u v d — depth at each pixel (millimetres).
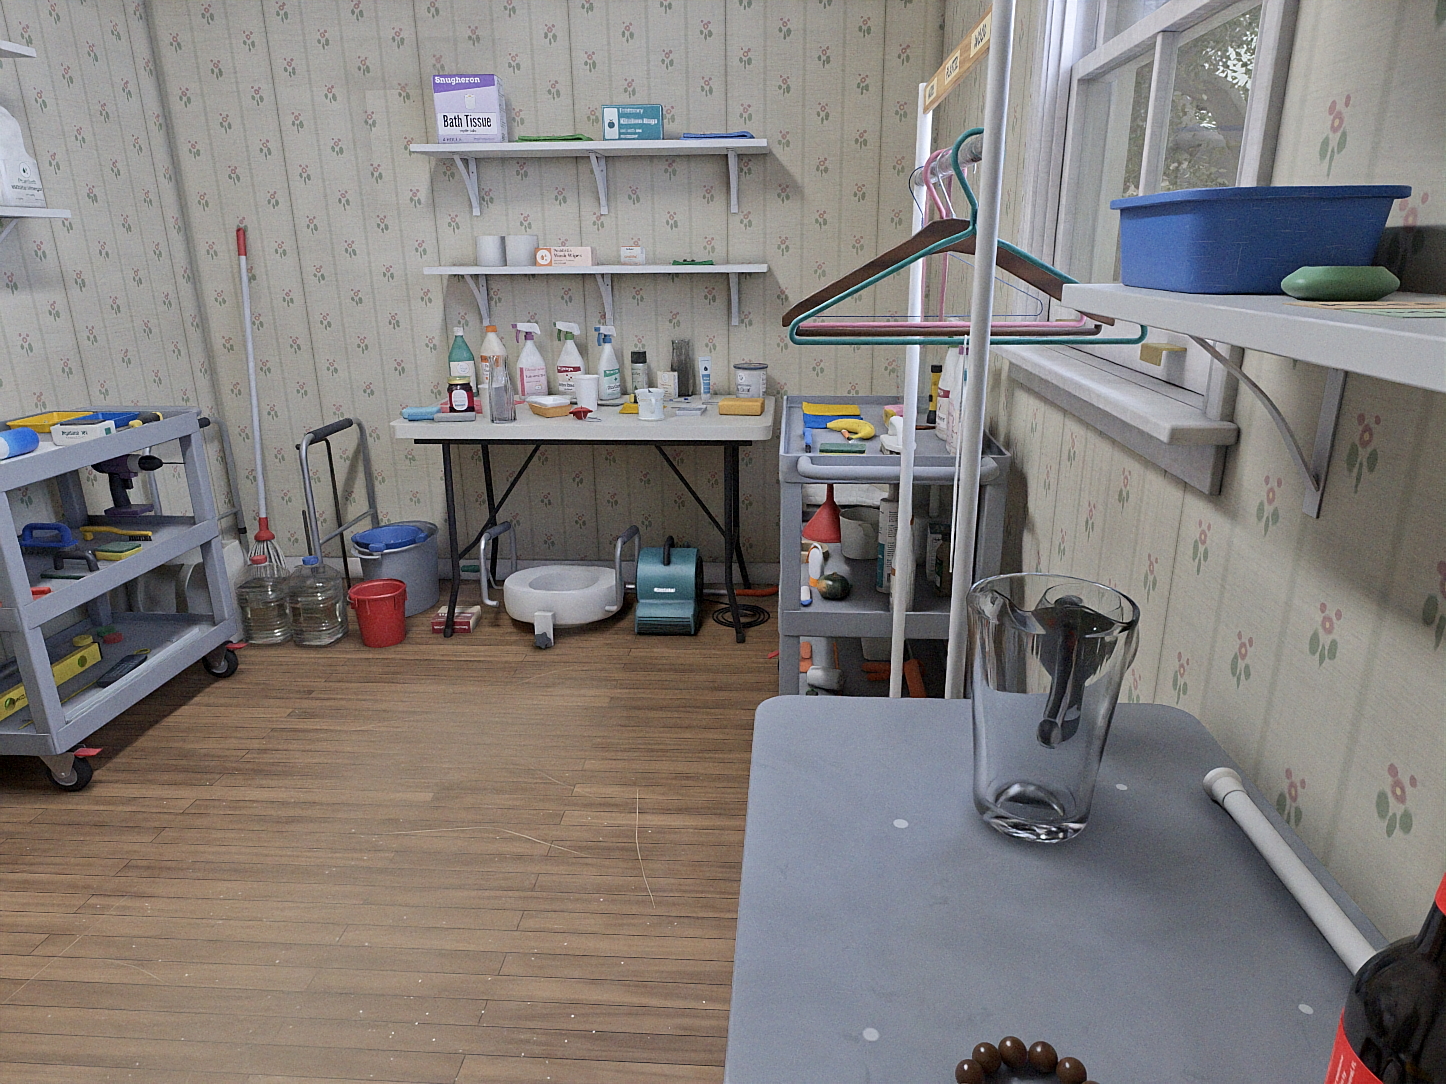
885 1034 607
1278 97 892
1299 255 671
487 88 2934
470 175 3189
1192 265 694
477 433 2840
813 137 3095
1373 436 748
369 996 1621
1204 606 1050
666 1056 1495
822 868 769
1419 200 696
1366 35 764
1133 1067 581
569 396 3133
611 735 2481
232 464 3517
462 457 3518
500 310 3338
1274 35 879
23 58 2618
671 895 1867
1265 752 912
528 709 2625
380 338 3397
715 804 2170
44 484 2709
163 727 2543
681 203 3186
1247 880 750
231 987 1643
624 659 2939
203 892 1887
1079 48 1717
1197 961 666
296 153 3216
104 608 2828
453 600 3093
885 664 2458
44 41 2690
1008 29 904
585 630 3164
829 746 956
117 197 2987
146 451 3054
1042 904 725
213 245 3332
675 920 1797
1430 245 684
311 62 3123
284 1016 1580
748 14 2995
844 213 3163
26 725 2236
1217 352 789
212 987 1643
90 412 2640
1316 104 836
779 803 859
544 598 3034
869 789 880
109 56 2945
